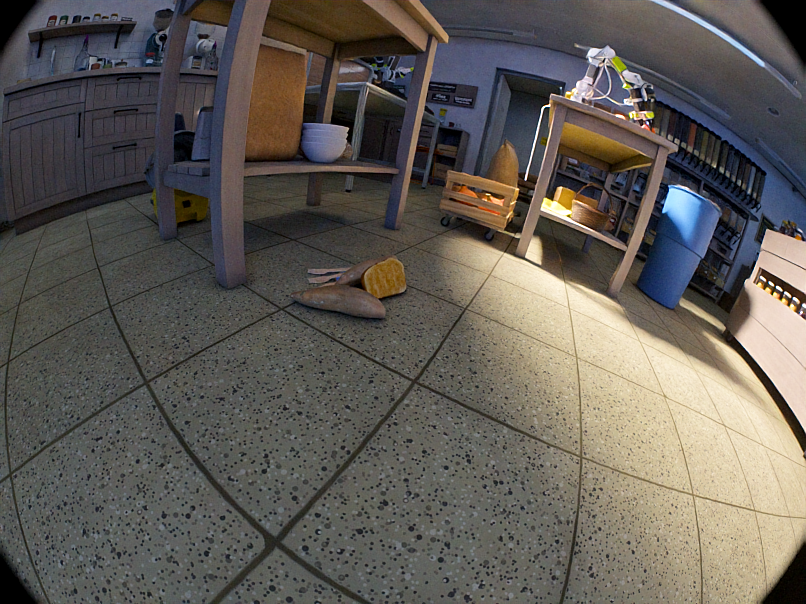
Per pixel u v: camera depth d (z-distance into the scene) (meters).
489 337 0.576
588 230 1.002
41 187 0.570
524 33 2.131
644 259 2.933
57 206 0.743
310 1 0.527
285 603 0.135
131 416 0.238
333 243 0.898
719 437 0.328
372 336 0.510
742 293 0.864
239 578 0.142
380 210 1.474
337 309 0.536
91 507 0.116
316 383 0.387
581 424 0.384
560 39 2.080
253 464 0.255
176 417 0.268
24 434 0.106
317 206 1.341
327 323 0.518
